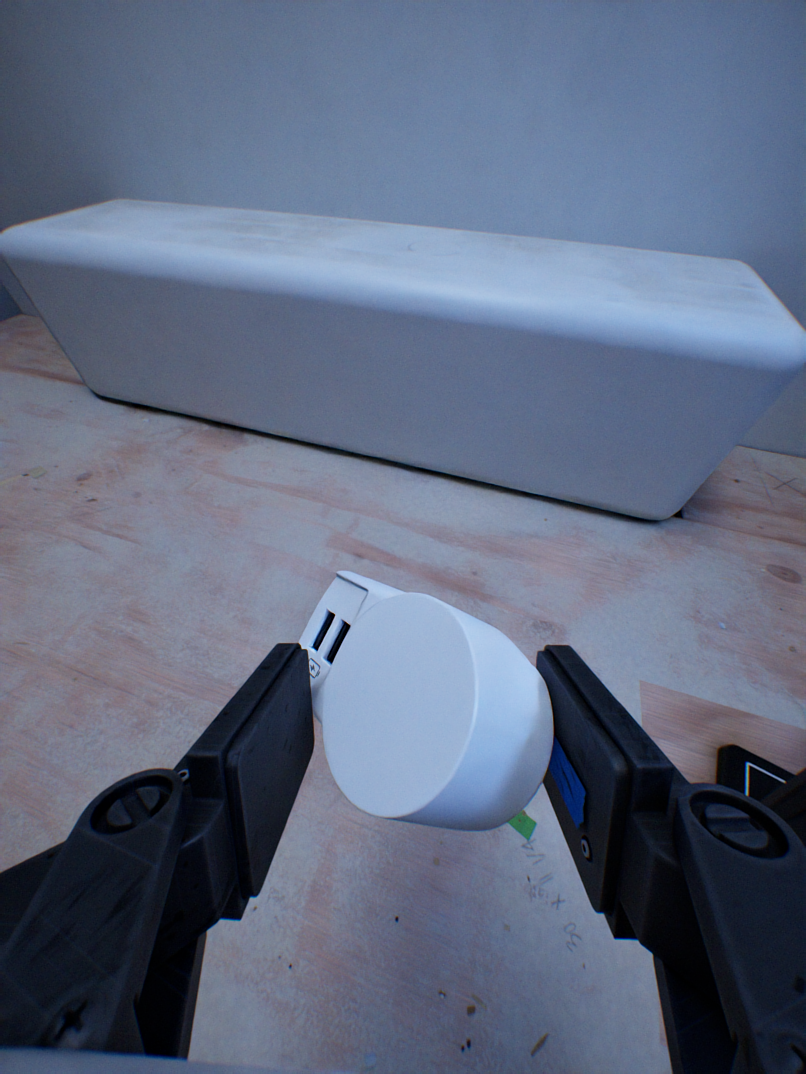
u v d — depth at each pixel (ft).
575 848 0.221
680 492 1.418
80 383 2.274
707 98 1.206
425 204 1.649
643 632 1.291
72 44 1.607
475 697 0.217
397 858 0.909
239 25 1.414
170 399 1.934
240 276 1.347
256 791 0.207
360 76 1.419
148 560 1.455
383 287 1.235
